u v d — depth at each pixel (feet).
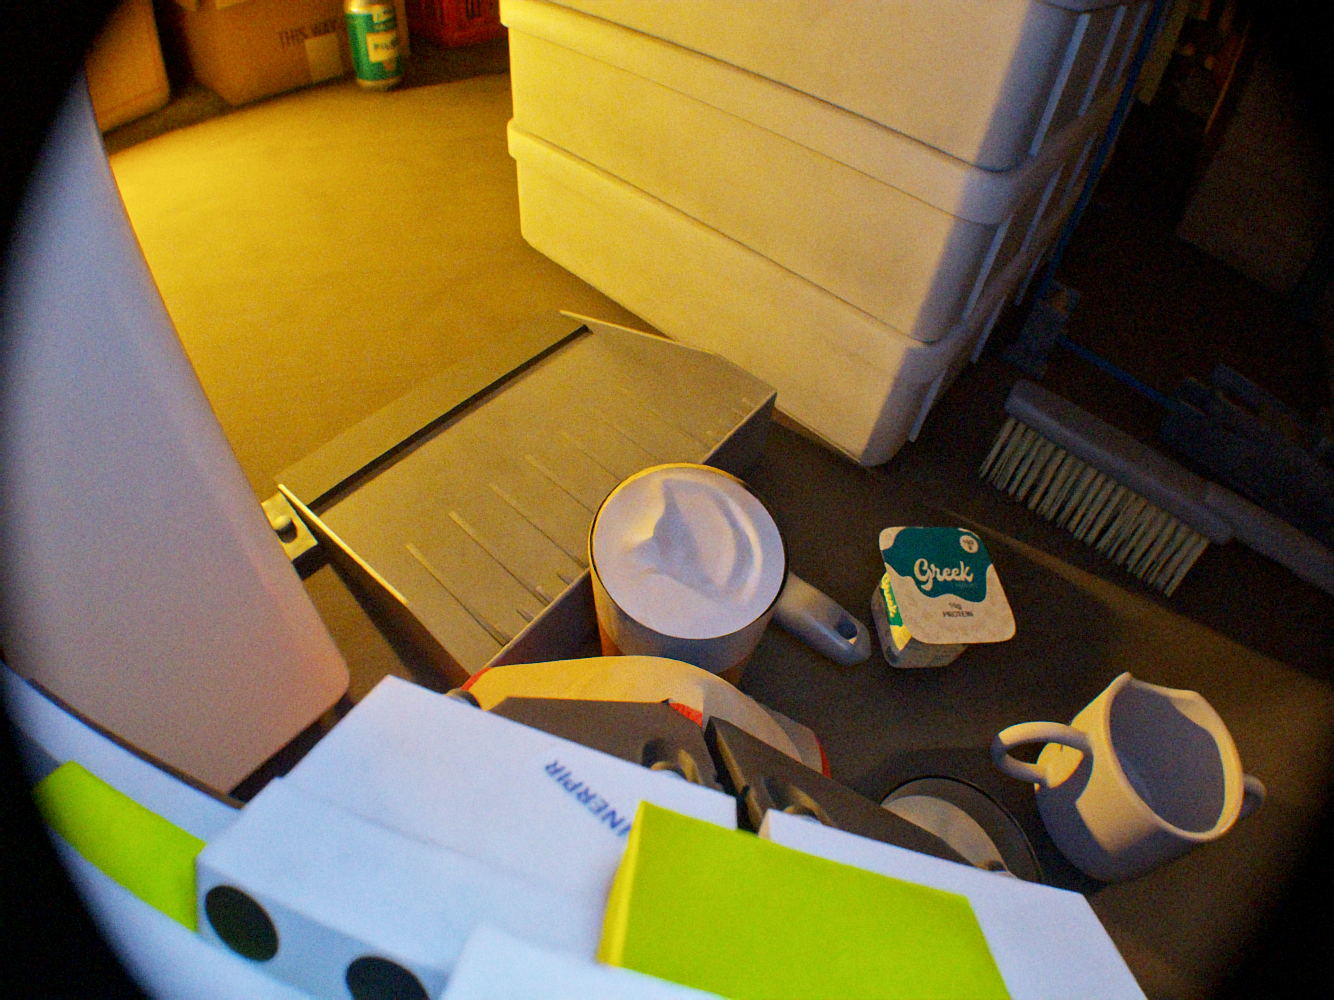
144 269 0.415
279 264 1.705
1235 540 1.410
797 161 1.152
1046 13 0.788
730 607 0.703
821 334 1.282
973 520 1.357
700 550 0.747
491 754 0.208
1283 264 2.316
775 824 0.221
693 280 1.474
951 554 1.066
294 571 0.682
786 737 0.711
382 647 1.031
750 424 1.268
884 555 1.044
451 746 0.204
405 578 1.105
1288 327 2.230
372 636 1.041
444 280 1.721
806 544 1.267
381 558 1.124
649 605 0.694
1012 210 1.019
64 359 0.379
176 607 0.547
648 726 0.329
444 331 1.578
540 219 1.751
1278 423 1.454
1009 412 1.357
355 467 1.239
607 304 1.725
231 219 1.845
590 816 0.196
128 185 1.965
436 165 2.176
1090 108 1.344
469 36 3.083
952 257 1.053
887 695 1.075
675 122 1.290
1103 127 1.737
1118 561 1.326
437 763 0.195
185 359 0.474
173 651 0.565
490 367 1.484
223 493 0.541
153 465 0.472
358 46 2.448
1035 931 0.202
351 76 2.731
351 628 1.045
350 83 2.670
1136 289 2.189
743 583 0.725
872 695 1.072
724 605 0.704
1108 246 2.400
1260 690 1.141
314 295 1.625
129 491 0.463
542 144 1.573
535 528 1.206
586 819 0.194
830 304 1.233
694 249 1.400
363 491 1.214
